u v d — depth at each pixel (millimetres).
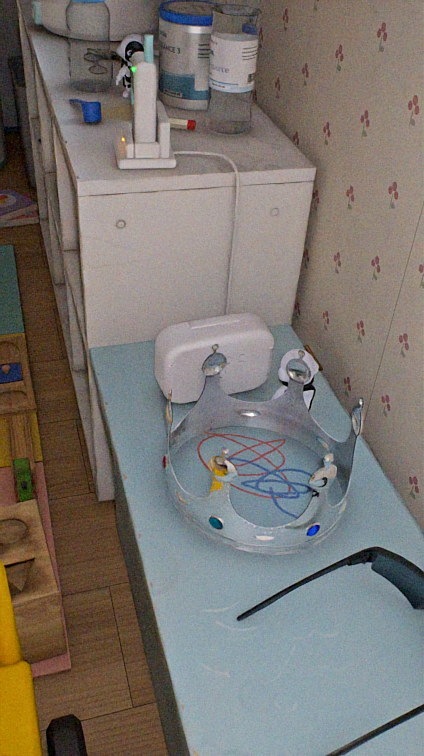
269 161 882
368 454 772
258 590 629
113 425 783
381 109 736
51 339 1525
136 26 1256
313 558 660
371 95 752
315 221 931
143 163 834
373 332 817
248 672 569
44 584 875
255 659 578
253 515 695
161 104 860
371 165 771
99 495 1148
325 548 670
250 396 835
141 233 866
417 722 546
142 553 653
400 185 720
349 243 846
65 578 1064
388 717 548
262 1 1006
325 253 915
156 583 628
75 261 1188
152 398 822
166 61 981
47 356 1478
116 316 934
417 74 666
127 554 1005
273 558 657
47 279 1711
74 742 758
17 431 1272
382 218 764
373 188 774
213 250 911
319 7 840
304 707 550
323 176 890
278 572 645
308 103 904
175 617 603
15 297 1627
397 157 719
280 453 763
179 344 761
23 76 2146
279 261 952
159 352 780
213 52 887
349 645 593
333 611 617
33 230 1896
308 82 896
